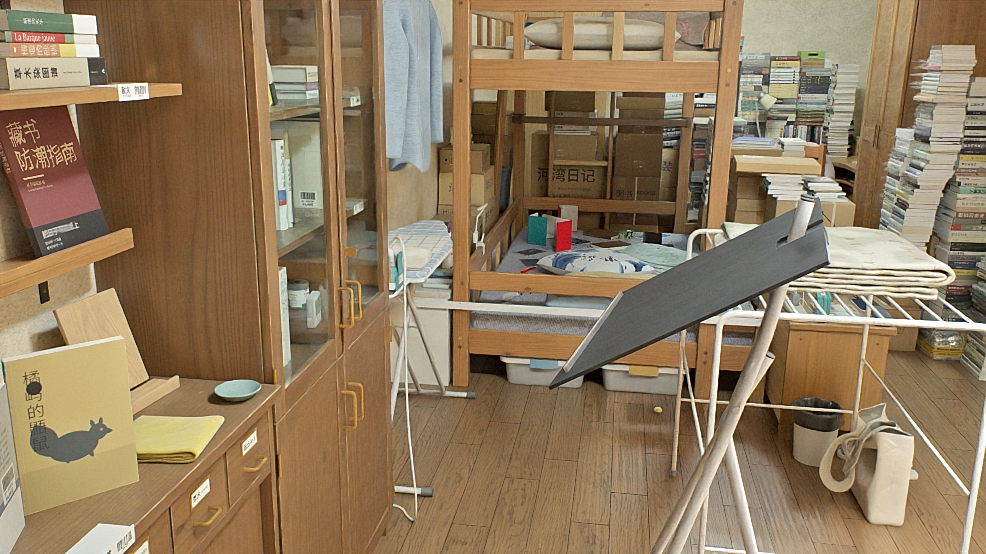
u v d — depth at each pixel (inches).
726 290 50.39
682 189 218.41
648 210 221.77
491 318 152.14
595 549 103.80
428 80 131.62
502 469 123.26
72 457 48.16
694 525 109.39
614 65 135.97
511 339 150.39
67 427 47.64
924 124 170.08
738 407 57.50
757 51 261.86
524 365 153.14
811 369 130.53
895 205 177.66
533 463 125.17
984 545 106.26
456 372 152.90
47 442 47.12
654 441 132.78
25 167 55.72
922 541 106.81
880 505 109.67
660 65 134.89
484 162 187.27
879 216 199.17
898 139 182.28
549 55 139.14
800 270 45.45
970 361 164.54
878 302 177.72
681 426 138.26
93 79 54.25
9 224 56.84
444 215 184.38
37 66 49.12
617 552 103.25
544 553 102.83
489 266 179.17
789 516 111.91
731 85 133.37
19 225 57.77
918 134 172.46
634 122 214.92
